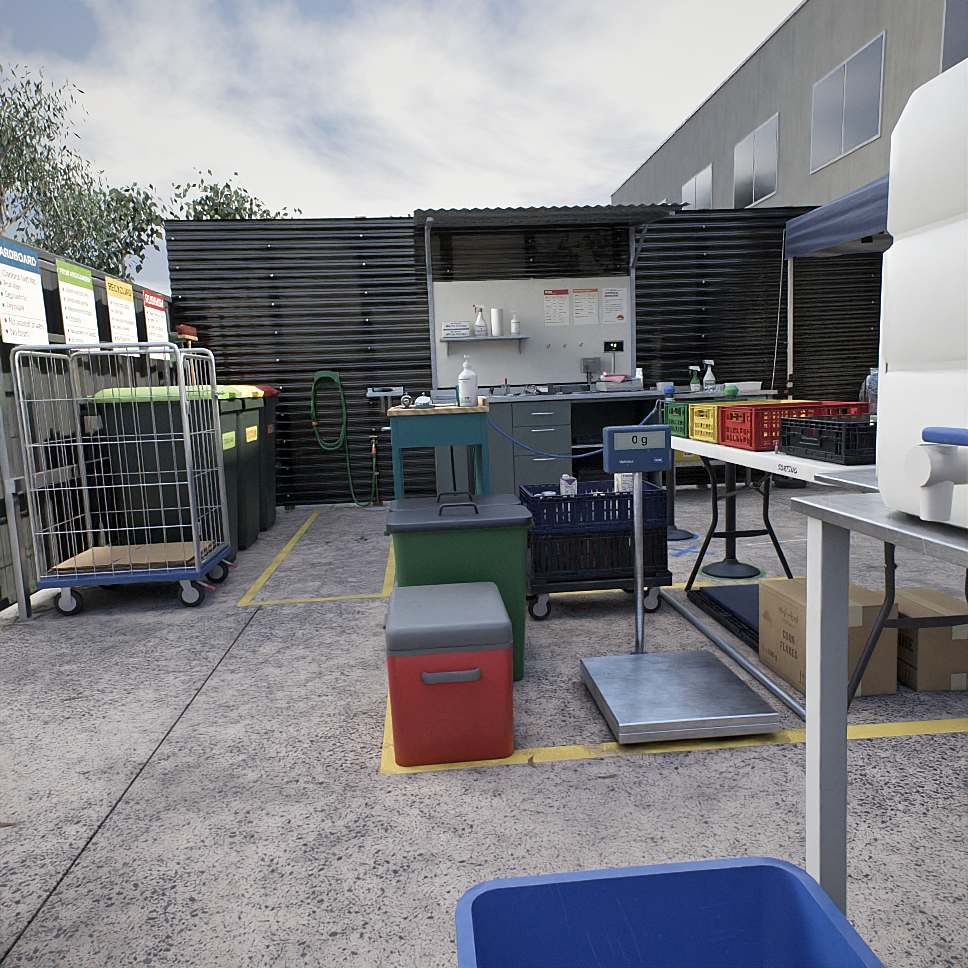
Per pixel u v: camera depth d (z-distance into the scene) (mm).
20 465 3889
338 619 3403
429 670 2027
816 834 684
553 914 654
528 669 2722
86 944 1468
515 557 2535
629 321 6586
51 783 2076
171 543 4100
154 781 2055
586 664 2531
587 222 6371
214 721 2406
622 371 6636
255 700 2553
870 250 6554
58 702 2620
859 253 6535
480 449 3195
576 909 655
